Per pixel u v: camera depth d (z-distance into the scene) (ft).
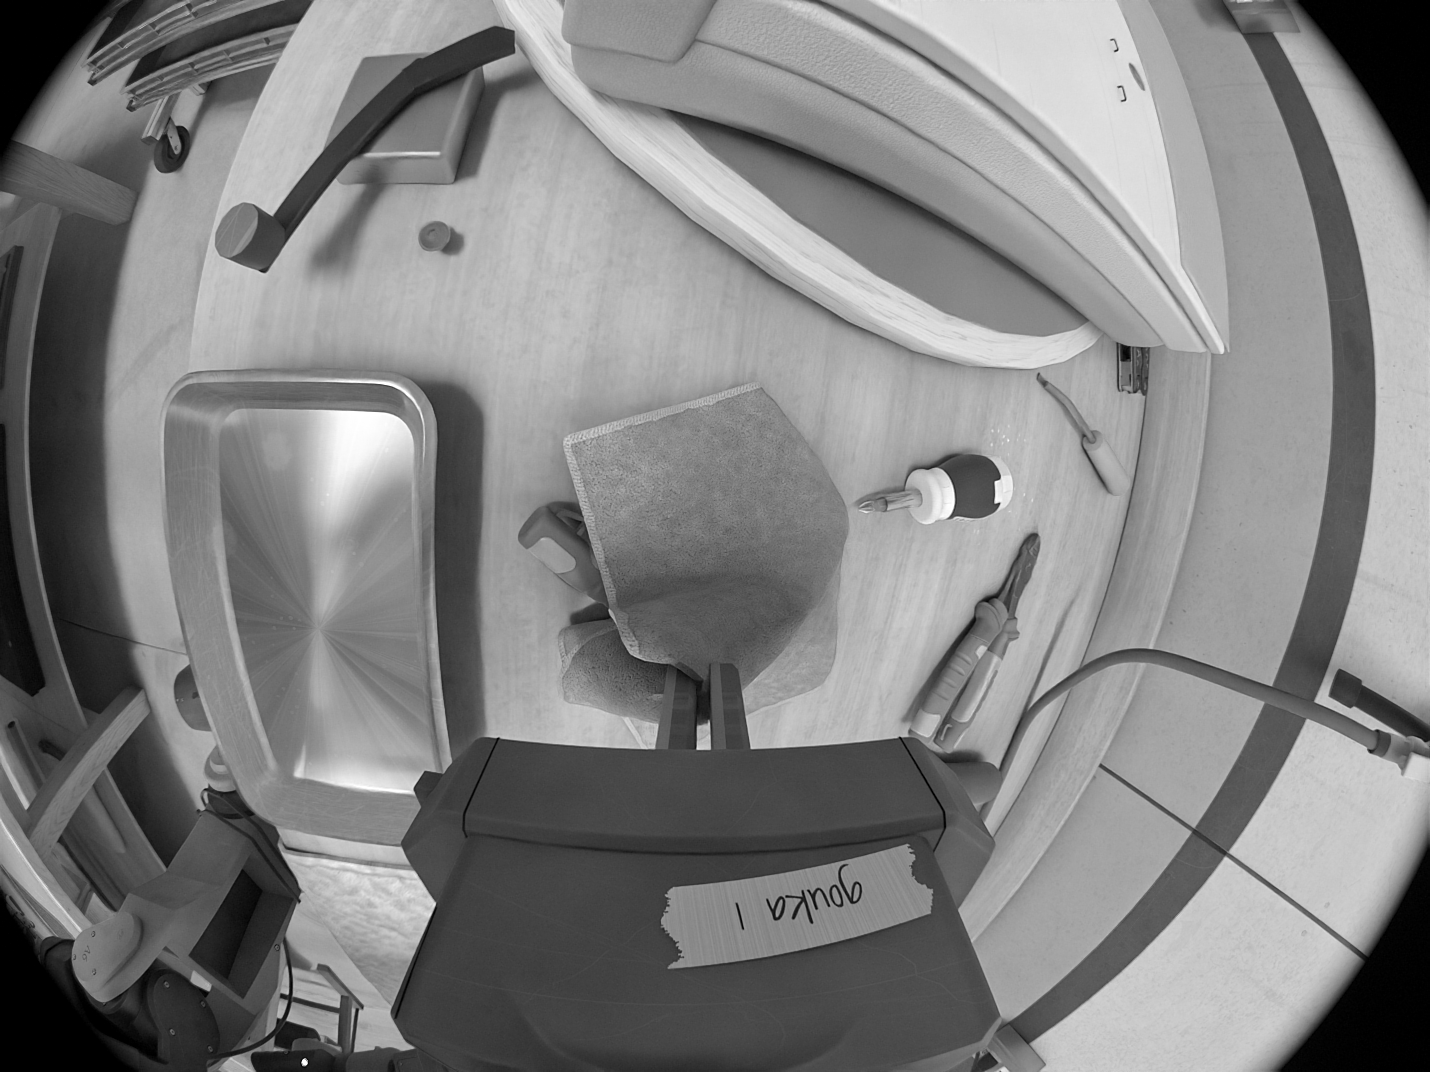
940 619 1.059
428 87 0.390
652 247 0.656
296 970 3.382
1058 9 0.256
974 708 1.085
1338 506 0.525
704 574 0.706
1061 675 1.413
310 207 0.387
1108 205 0.379
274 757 0.600
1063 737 1.462
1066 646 1.365
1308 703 0.383
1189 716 1.016
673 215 0.651
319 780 0.641
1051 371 1.003
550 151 0.563
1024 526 1.093
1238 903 0.512
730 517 0.729
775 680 0.894
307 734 0.618
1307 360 0.590
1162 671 1.166
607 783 0.255
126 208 1.183
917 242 0.635
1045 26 0.259
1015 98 0.280
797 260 0.600
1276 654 0.725
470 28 0.438
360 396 0.519
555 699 0.794
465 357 0.615
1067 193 0.398
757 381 0.765
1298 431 0.671
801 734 1.004
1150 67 0.337
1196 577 1.082
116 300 1.490
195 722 1.648
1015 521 1.074
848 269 0.626
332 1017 3.815
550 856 0.207
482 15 0.434
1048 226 0.503
